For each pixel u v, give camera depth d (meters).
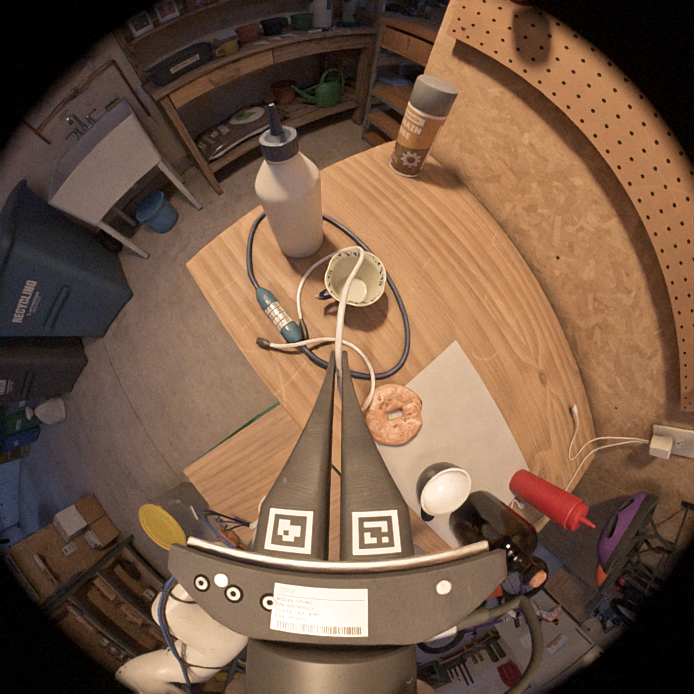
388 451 0.332
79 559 0.515
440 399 0.339
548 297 0.366
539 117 0.132
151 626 0.471
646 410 0.191
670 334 0.110
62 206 0.368
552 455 0.352
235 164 1.203
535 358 0.354
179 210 1.170
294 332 0.306
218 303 0.327
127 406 1.105
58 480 0.974
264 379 0.327
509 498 0.341
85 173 0.365
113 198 0.605
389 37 0.385
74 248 0.607
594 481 0.413
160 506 0.753
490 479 0.340
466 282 0.350
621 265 0.169
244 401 1.159
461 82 0.171
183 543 0.741
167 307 1.149
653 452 0.151
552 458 0.351
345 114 1.268
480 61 0.112
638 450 0.218
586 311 0.287
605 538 0.190
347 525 0.074
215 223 1.182
